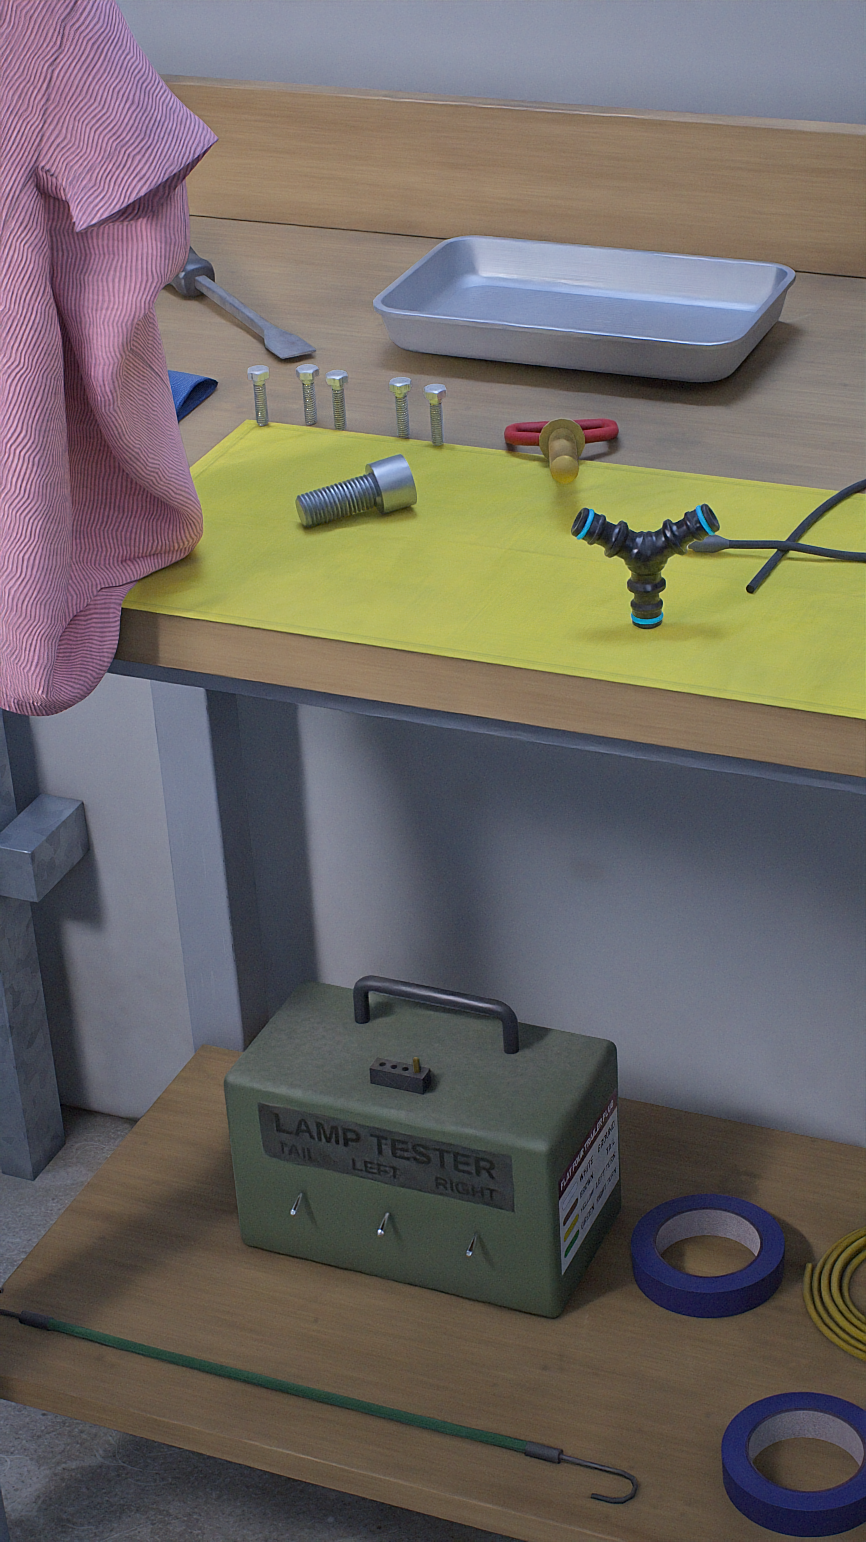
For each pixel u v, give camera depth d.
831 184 1.902
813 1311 2.071
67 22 1.364
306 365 1.746
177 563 1.597
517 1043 2.100
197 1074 2.375
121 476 1.567
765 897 2.241
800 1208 2.182
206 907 2.337
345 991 2.184
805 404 1.745
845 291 1.907
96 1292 2.141
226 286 1.979
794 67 1.908
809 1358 2.037
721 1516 1.908
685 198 1.949
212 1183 2.248
